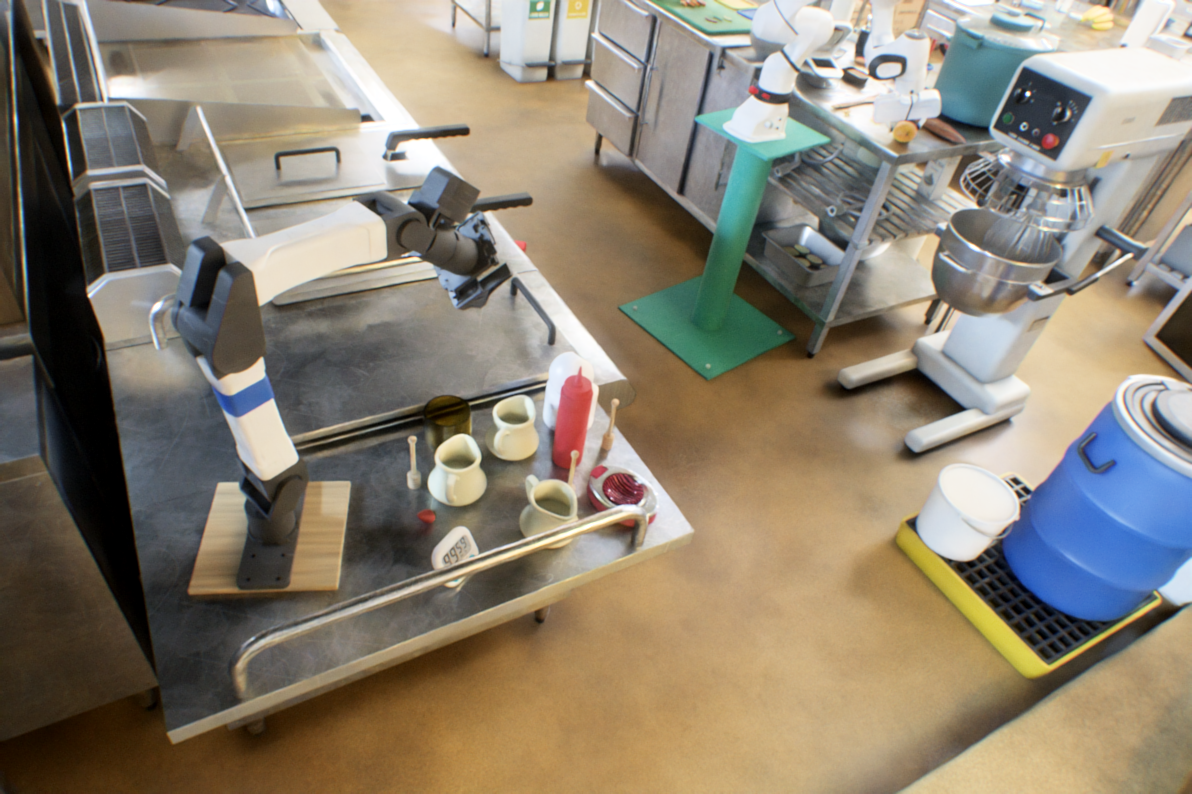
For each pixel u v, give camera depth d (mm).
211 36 2498
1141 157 2286
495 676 1977
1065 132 2064
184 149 1939
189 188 1810
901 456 2778
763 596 2260
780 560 2365
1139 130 2142
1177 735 1917
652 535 1226
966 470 2332
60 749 1725
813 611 2244
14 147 1764
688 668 2061
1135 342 3542
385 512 1194
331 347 1408
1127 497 1942
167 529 1123
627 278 3407
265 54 2468
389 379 1365
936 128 2641
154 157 1716
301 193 1838
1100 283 3913
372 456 1274
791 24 2367
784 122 2584
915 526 2439
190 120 1902
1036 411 3071
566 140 4368
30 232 1634
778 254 3207
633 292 3332
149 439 1242
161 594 1047
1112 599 2124
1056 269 2516
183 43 2452
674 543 1238
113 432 2363
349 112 2135
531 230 3604
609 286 3343
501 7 5342
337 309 1491
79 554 1360
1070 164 2102
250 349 860
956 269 2452
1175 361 3394
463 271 1099
